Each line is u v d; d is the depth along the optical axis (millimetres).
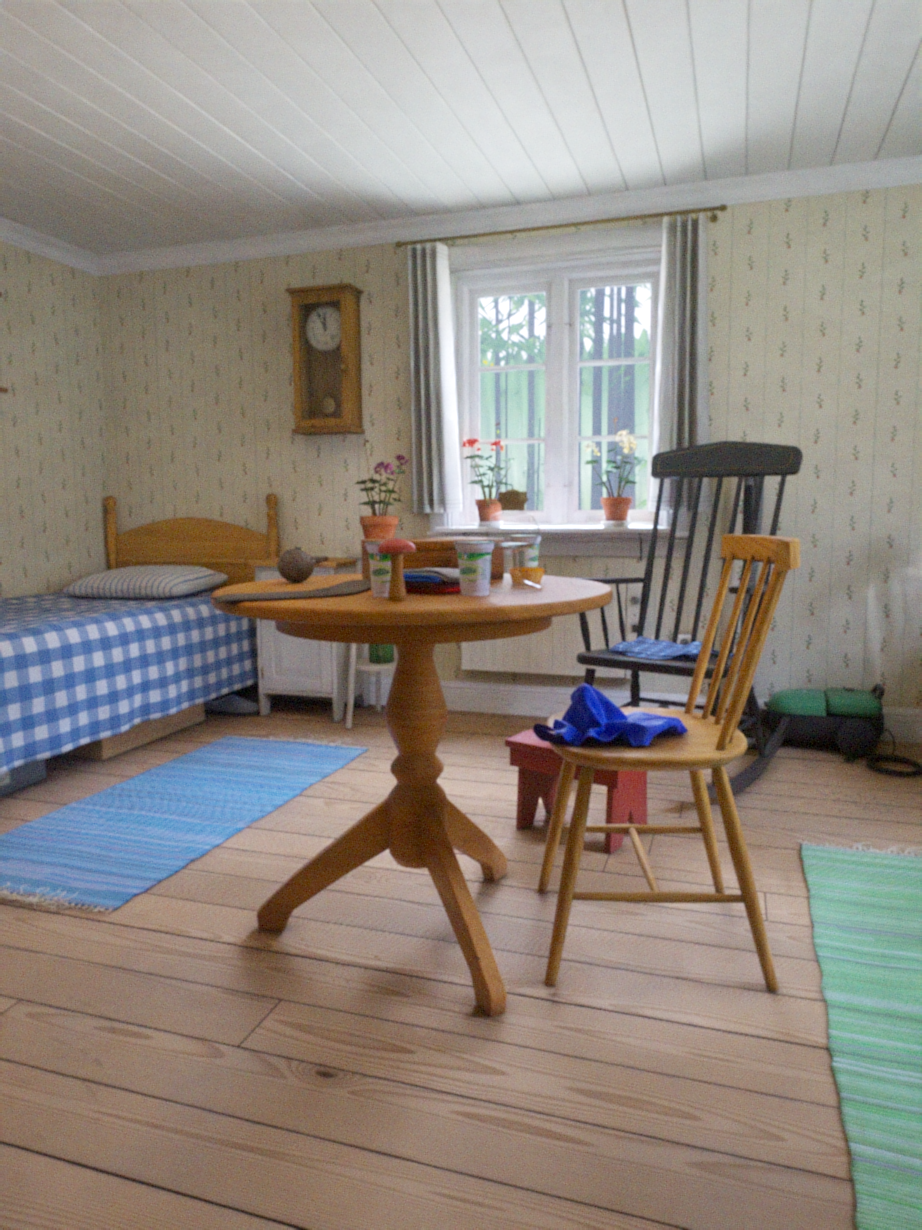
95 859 2176
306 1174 1145
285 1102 1285
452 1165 1159
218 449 4035
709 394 3323
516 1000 1548
